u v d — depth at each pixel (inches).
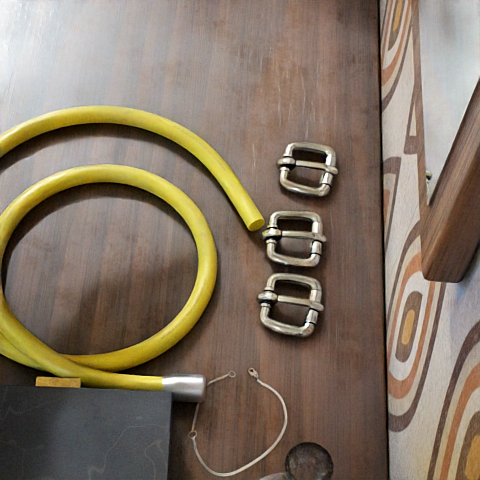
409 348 25.88
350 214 31.04
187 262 29.85
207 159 31.16
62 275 29.38
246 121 32.53
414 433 24.53
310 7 35.12
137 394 26.30
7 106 32.22
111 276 29.47
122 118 31.77
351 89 33.45
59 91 32.65
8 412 25.85
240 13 34.78
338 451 27.30
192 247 30.11
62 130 31.90
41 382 26.57
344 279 29.91
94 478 25.15
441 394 22.14
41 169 31.13
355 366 28.55
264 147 32.07
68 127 31.97
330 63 33.94
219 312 29.11
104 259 29.73
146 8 34.62
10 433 25.58
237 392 27.94
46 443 25.51
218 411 27.64
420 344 24.63
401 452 25.88
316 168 31.25
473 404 19.54
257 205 30.99
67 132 31.88
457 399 20.76
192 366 28.24
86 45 33.65
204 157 31.21
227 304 29.26
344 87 33.47
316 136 32.41
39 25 33.95
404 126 28.99
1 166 31.09
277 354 28.58
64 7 34.40
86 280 29.35
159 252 29.96
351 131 32.60
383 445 27.46
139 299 29.16
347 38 34.53
